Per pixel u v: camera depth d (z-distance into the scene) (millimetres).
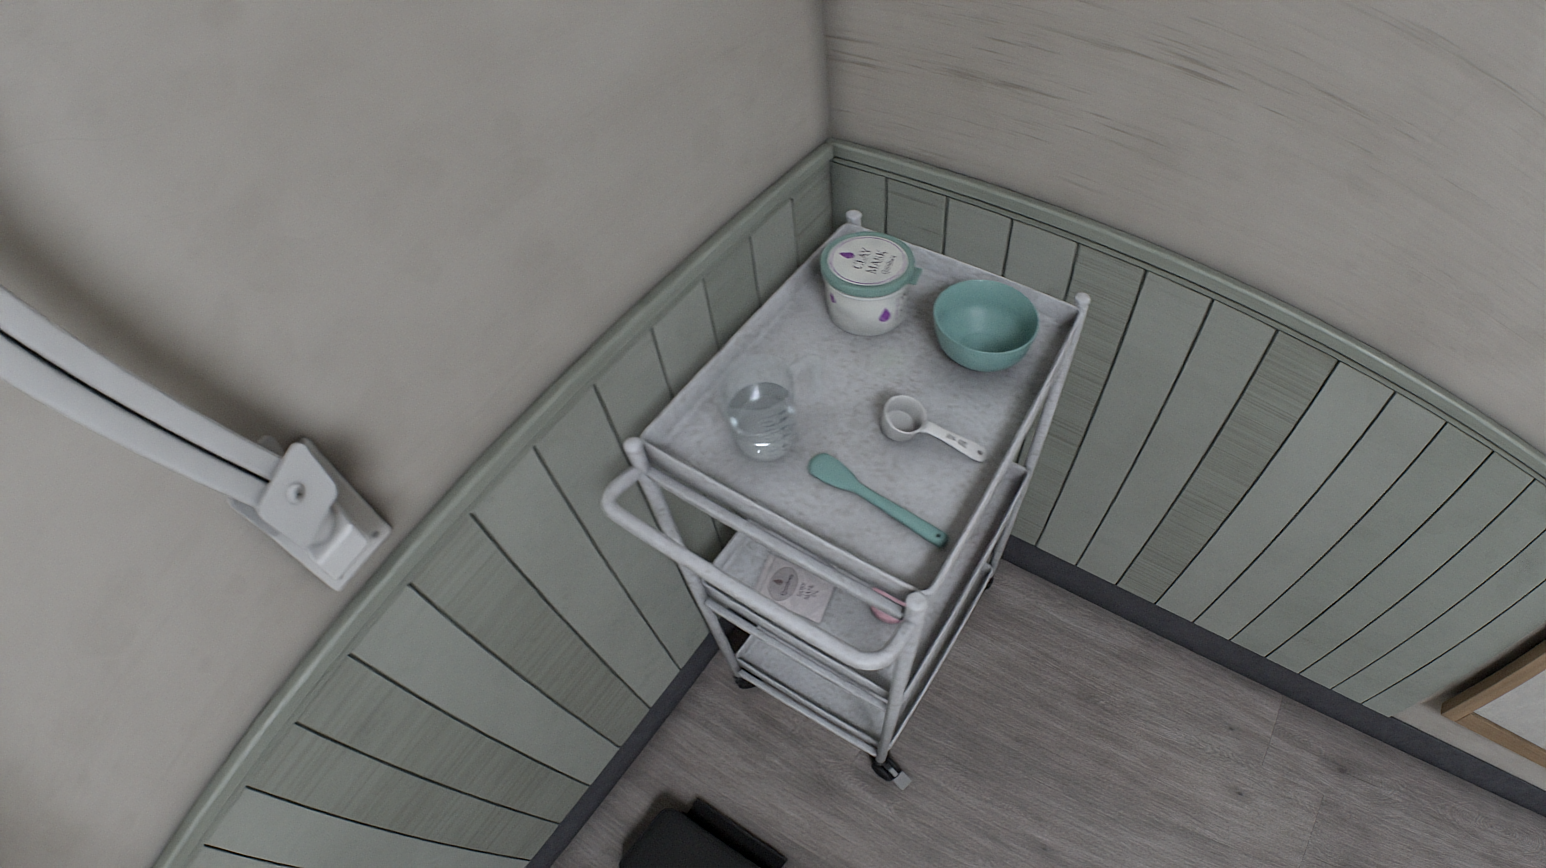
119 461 307
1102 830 1093
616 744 1162
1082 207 789
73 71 189
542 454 702
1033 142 764
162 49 236
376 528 533
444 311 530
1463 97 382
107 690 318
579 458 759
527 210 561
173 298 314
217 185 313
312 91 344
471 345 571
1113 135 693
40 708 256
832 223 1061
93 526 295
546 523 752
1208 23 528
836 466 707
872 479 702
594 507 821
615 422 791
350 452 495
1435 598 764
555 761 980
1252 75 537
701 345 880
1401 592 810
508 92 485
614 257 686
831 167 971
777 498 697
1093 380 968
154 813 364
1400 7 375
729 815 1187
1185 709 1215
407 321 500
